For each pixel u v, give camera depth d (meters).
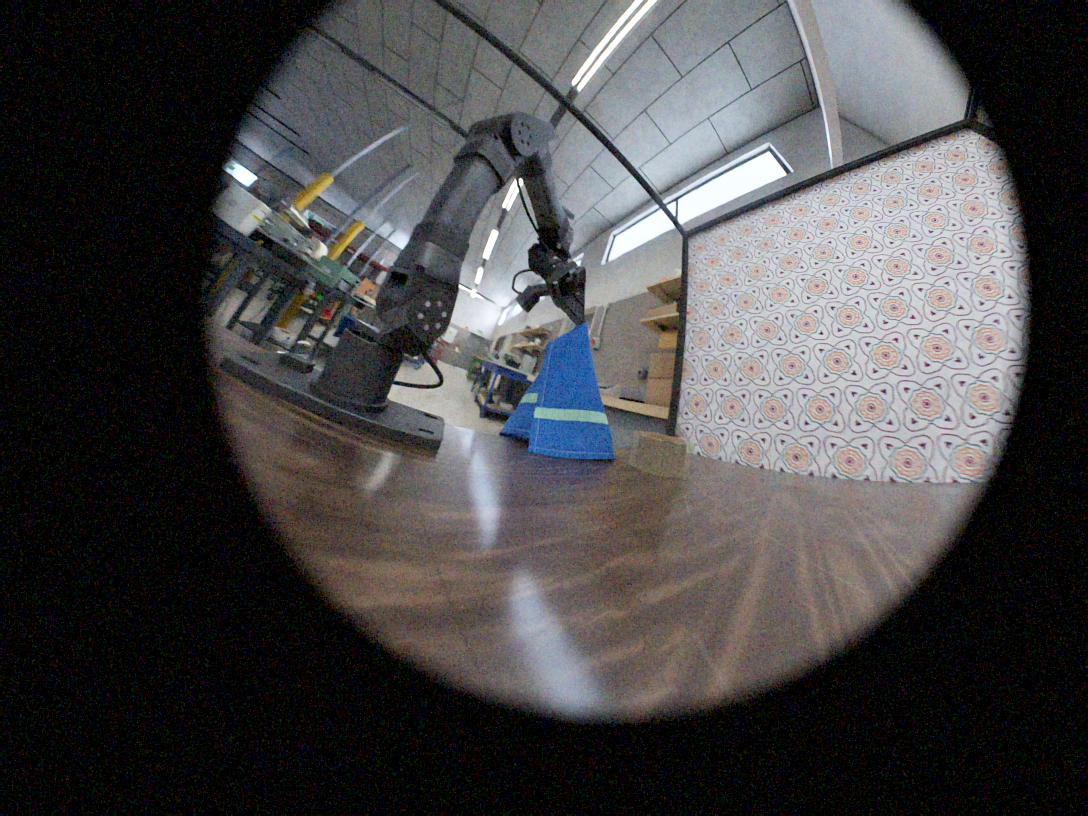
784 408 0.318
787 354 0.362
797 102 1.434
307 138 2.136
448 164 3.166
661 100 1.926
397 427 0.105
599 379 2.058
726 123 1.949
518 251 5.574
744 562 0.067
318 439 0.052
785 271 0.443
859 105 0.815
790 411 0.307
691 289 0.667
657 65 1.586
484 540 0.059
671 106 1.962
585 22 1.277
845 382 0.254
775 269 0.468
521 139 0.217
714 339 0.519
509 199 2.887
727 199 2.048
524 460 0.176
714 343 0.514
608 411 0.772
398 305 0.131
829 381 0.277
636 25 0.928
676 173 2.769
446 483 0.088
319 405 0.068
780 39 1.006
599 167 2.960
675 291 1.705
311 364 0.086
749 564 0.064
